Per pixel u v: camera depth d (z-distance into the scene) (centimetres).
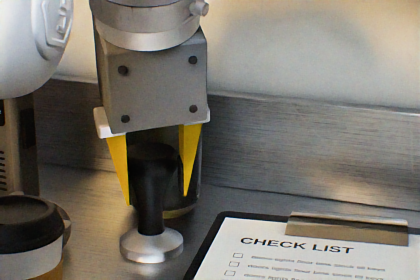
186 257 82.4
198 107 72.3
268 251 82.3
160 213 82.1
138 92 70.3
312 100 91.3
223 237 84.8
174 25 66.8
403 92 88.9
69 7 43.4
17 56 40.7
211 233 85.8
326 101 91.0
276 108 91.8
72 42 97.8
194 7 67.0
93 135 98.9
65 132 99.8
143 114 71.5
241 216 89.0
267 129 92.7
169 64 69.4
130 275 79.5
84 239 85.6
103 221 88.9
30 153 90.2
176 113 72.2
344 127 90.3
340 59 89.7
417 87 88.3
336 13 88.5
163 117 72.1
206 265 80.1
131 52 68.1
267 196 93.9
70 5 43.6
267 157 93.6
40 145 101.2
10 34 40.1
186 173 79.0
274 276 78.3
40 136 100.9
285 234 85.1
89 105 97.9
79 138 99.5
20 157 89.1
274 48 91.4
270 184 94.4
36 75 42.3
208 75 94.3
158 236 82.3
